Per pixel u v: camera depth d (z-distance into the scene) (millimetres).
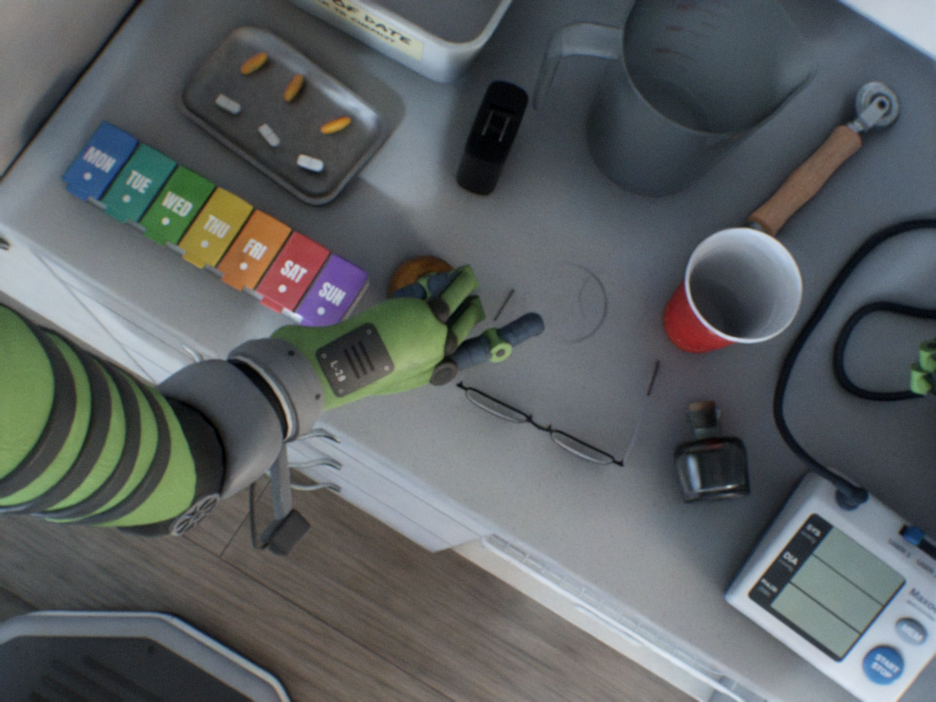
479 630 1682
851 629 791
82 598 1626
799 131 902
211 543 1661
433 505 1022
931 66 926
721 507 839
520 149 873
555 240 862
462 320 729
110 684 1363
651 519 832
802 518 789
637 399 847
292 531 686
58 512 496
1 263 1222
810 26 920
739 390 857
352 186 852
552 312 852
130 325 1063
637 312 859
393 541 1691
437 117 870
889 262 891
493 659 1676
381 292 840
